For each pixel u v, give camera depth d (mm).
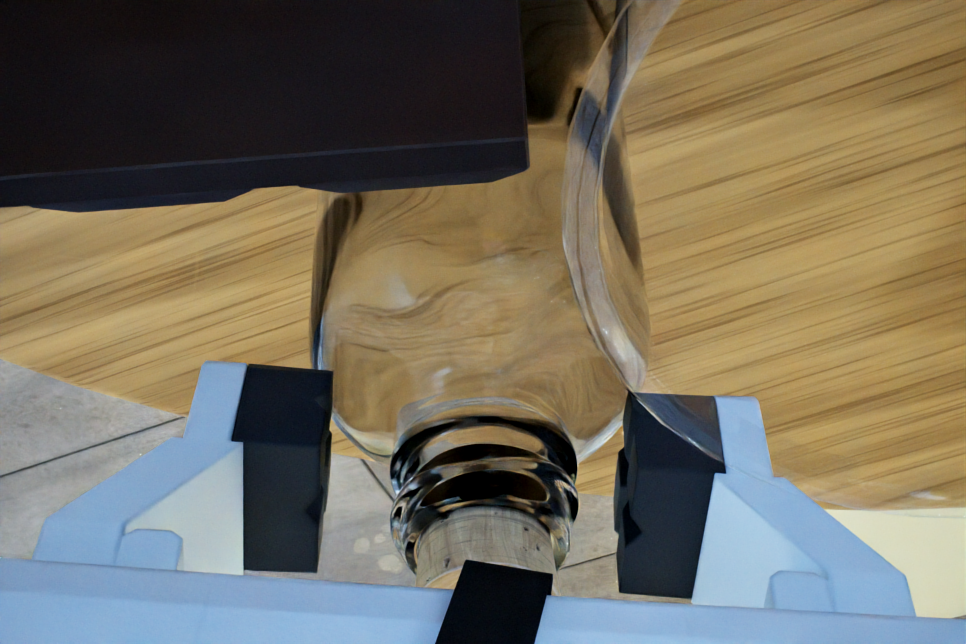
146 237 285
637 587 201
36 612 153
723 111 269
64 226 283
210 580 159
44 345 301
